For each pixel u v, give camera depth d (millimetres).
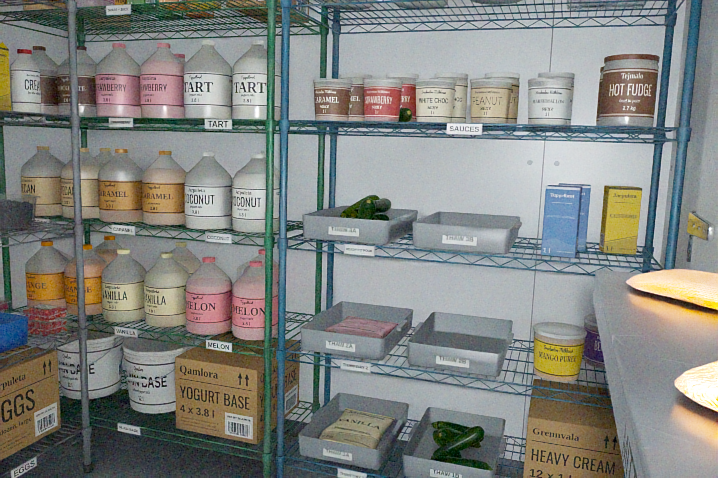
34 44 2440
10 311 2368
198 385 2179
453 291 2288
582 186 1861
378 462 1982
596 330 2033
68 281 2308
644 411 206
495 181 2187
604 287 400
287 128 1902
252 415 2124
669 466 169
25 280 2489
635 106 1627
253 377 2103
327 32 2271
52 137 2565
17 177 2414
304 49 2349
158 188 2130
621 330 302
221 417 2166
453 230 1799
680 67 1940
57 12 2183
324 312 2206
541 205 2148
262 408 2155
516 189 2168
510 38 2109
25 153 2441
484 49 2141
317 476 2272
